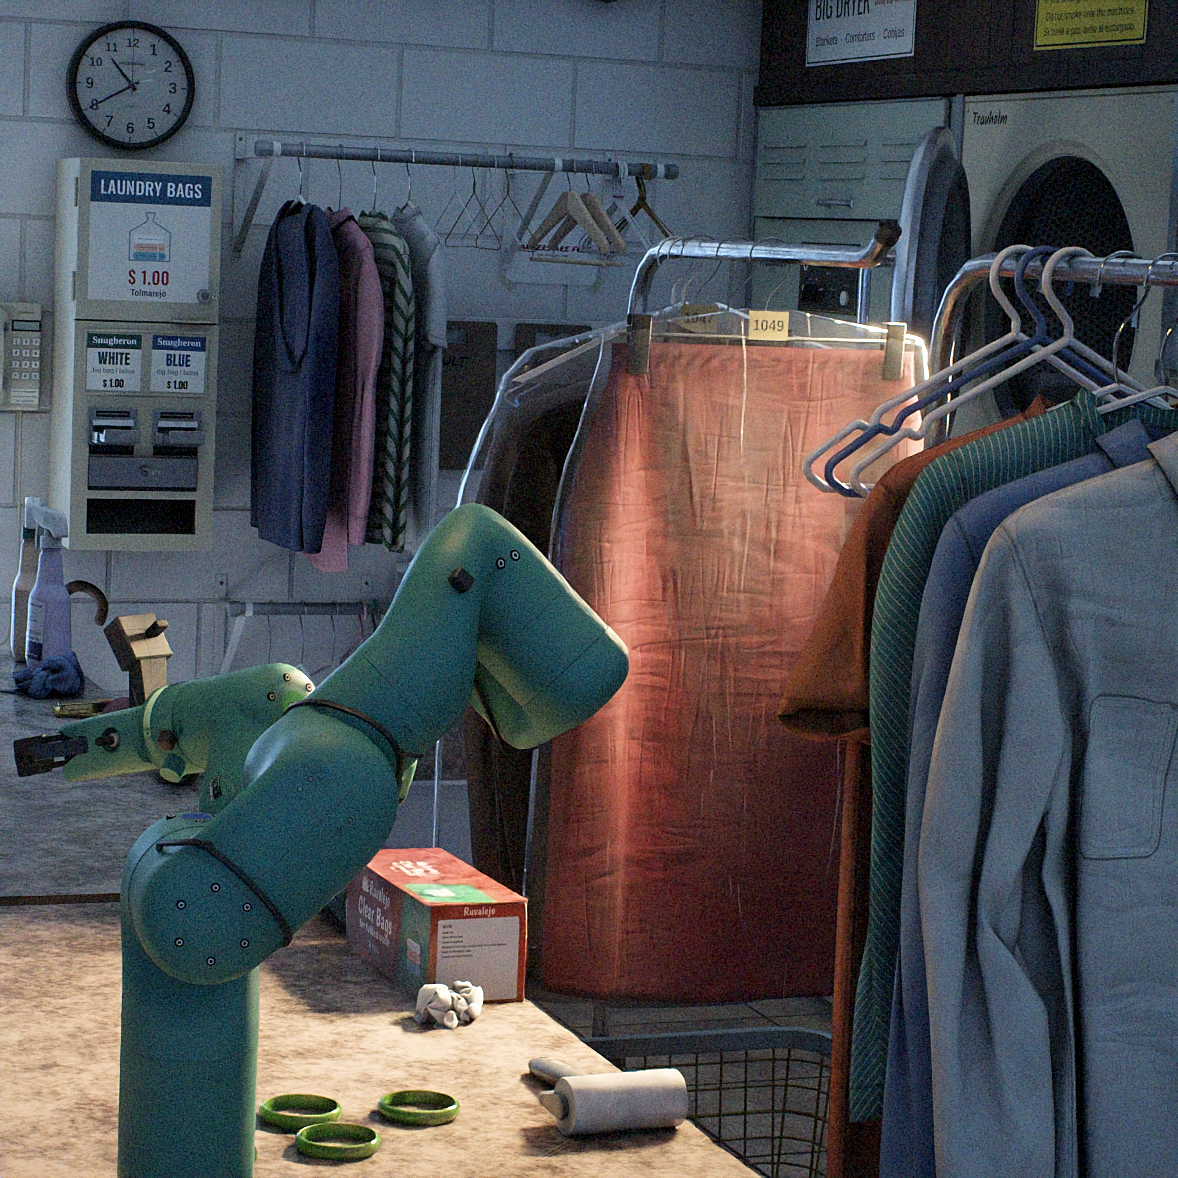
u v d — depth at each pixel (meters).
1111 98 5.318
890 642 2.338
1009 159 5.667
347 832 1.934
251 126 6.352
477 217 6.562
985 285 5.781
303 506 5.977
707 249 3.268
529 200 6.600
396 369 5.976
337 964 2.968
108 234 6.018
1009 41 5.668
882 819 2.342
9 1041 2.632
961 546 2.265
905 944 2.300
